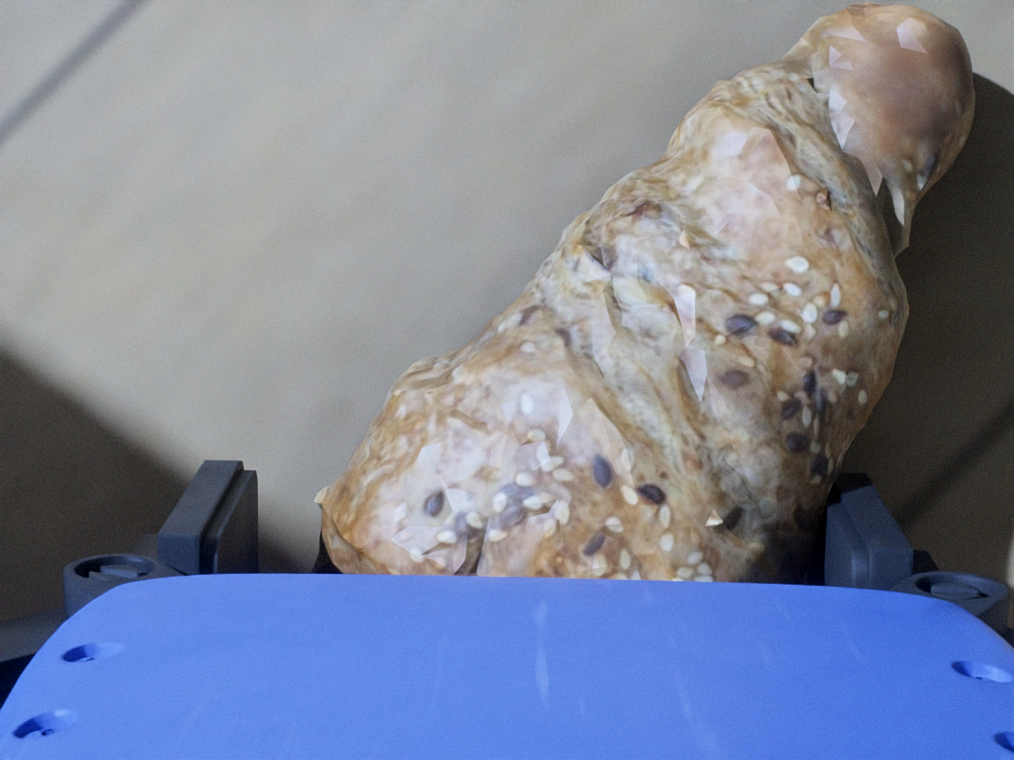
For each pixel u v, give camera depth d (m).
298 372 0.308
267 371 0.309
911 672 0.186
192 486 0.269
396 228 0.309
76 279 0.312
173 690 0.177
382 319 0.308
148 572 0.246
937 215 0.302
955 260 0.302
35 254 0.313
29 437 0.311
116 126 0.313
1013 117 0.302
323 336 0.308
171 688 0.178
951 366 0.301
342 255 0.309
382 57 0.311
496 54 0.309
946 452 0.300
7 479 0.311
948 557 0.299
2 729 0.176
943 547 0.299
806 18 0.306
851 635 0.196
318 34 0.312
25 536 0.310
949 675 0.187
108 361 0.311
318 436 0.308
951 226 0.302
